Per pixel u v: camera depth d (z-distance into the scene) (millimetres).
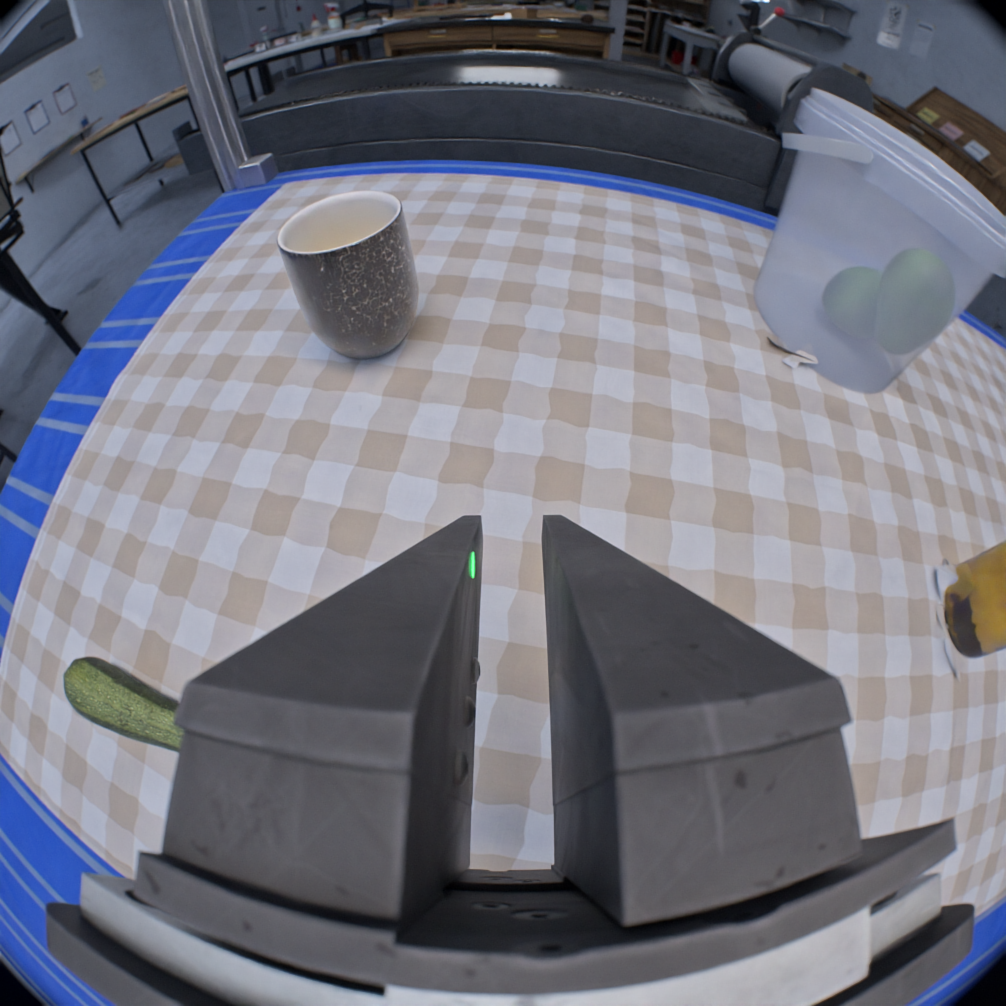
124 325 338
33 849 114
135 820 149
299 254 196
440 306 315
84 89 1706
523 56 645
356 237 257
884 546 223
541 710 192
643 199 405
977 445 263
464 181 420
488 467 251
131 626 204
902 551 221
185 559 225
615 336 299
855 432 264
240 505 241
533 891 53
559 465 251
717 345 298
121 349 320
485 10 2023
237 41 3403
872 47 1114
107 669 167
